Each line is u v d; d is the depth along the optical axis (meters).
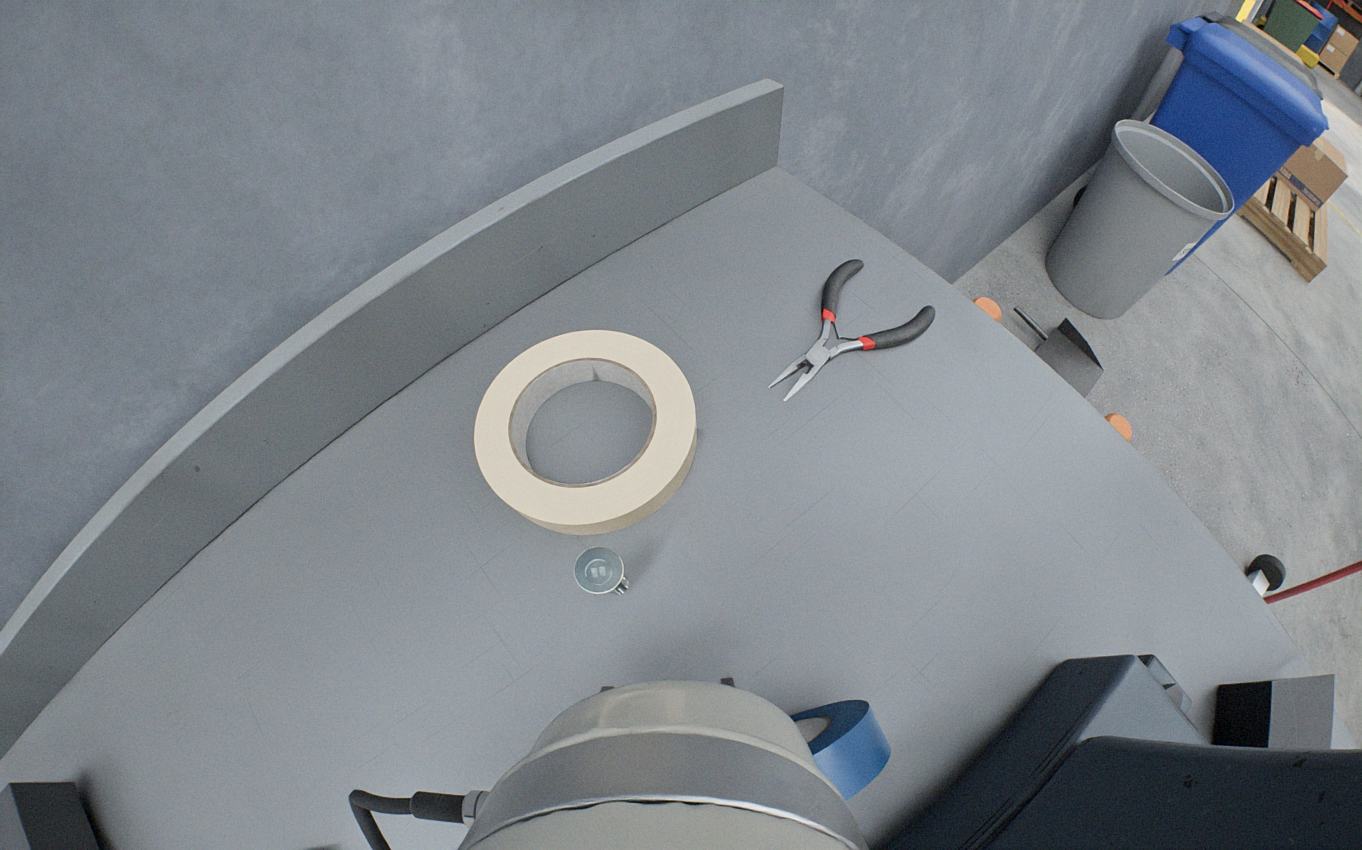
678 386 0.285
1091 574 0.245
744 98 0.320
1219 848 0.061
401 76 0.223
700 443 0.296
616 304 0.343
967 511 0.269
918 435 0.290
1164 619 0.227
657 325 0.333
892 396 0.302
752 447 0.293
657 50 0.311
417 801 0.100
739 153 0.361
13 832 0.107
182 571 0.273
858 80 0.463
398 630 0.256
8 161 0.098
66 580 0.195
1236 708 0.180
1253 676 0.198
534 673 0.245
